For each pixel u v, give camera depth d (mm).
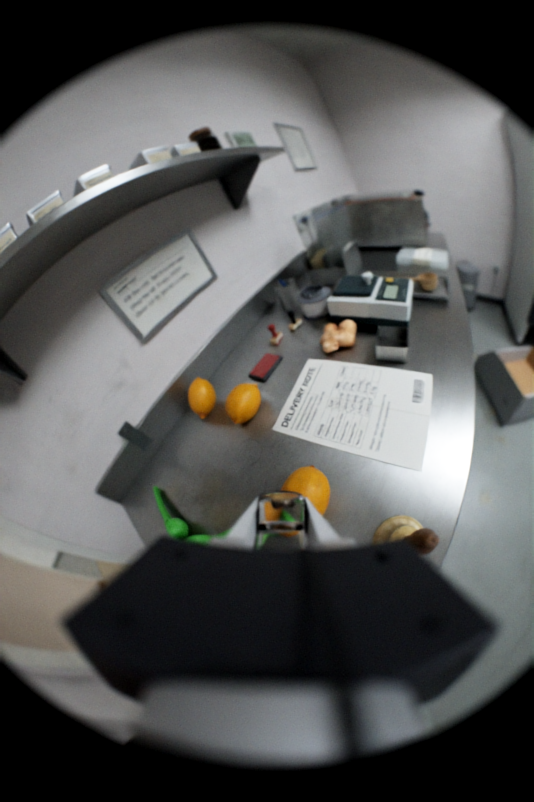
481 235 914
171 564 61
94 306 350
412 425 322
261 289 722
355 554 70
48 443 316
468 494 736
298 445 395
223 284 613
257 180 559
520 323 863
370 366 435
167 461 502
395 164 895
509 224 629
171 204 392
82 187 149
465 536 626
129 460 482
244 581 57
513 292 918
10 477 230
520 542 416
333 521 288
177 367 568
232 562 68
